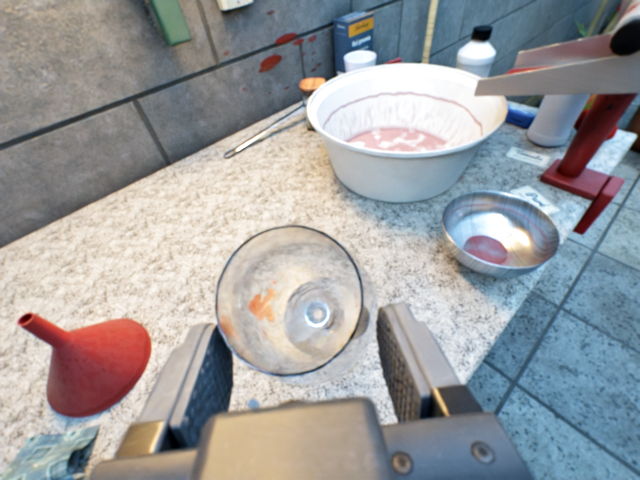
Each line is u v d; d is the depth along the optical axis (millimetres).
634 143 1821
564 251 1401
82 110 535
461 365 353
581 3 2125
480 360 356
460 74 590
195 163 686
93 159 584
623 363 1068
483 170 586
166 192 622
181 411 88
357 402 55
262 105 780
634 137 617
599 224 1491
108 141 586
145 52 556
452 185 552
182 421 85
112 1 493
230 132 755
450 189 557
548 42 2055
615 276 1296
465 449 67
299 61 791
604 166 565
